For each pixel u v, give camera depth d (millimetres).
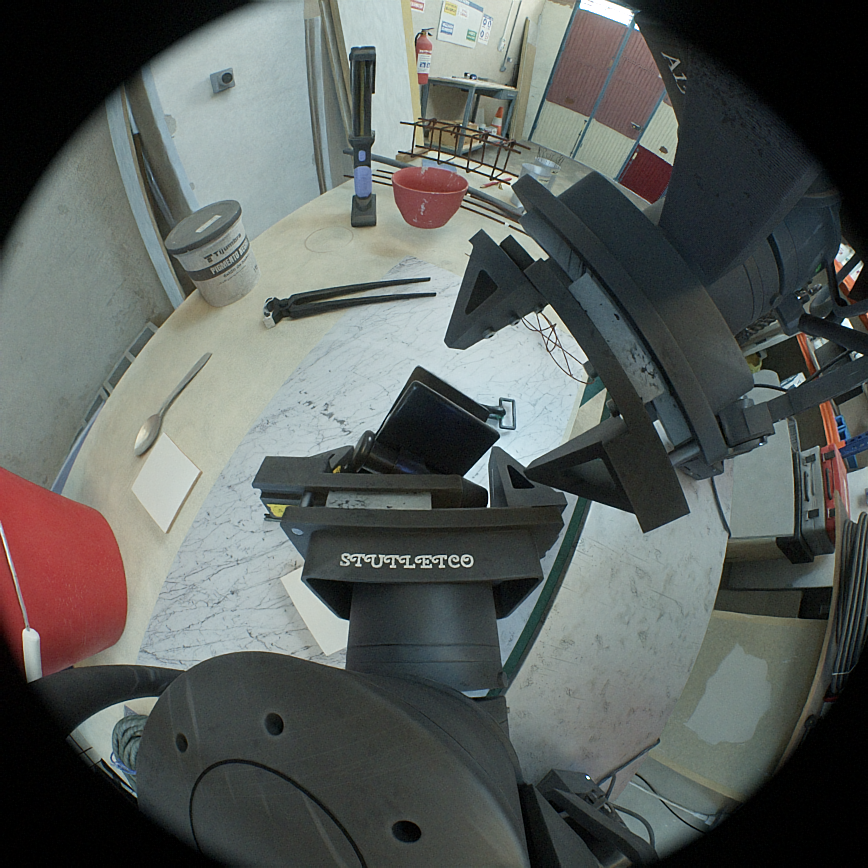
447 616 78
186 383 321
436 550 91
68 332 493
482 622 82
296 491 112
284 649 241
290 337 363
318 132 727
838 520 293
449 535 96
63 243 288
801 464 627
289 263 411
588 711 278
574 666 303
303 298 371
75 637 102
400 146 914
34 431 437
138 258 666
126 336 809
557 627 321
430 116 1566
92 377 701
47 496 135
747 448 277
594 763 239
